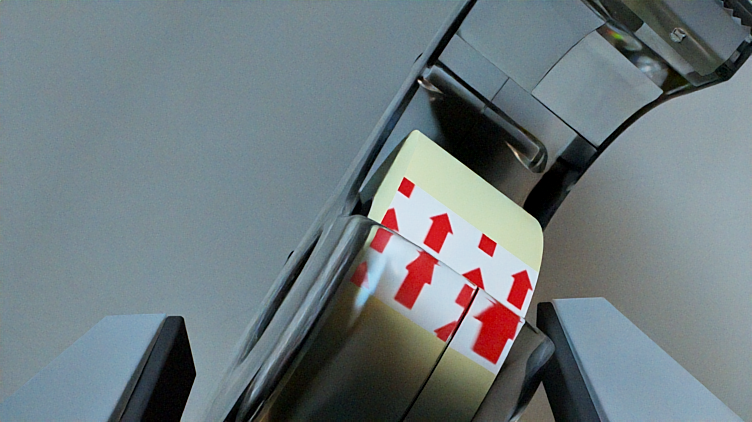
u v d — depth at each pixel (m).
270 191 0.136
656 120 0.132
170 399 0.089
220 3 0.120
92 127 0.129
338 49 0.124
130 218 0.138
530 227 0.100
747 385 0.162
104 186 0.135
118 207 0.137
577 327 0.095
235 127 0.130
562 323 0.097
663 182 0.138
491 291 0.089
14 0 0.119
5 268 0.142
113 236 0.139
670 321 0.153
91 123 0.129
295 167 0.134
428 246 0.086
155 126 0.129
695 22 0.082
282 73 0.126
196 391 0.158
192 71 0.125
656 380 0.084
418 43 0.124
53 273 0.143
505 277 0.091
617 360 0.088
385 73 0.126
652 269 0.147
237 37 0.123
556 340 0.094
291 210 0.138
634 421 0.077
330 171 0.135
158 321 0.094
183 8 0.120
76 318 0.148
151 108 0.128
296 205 0.138
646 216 0.141
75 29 0.121
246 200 0.137
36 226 0.138
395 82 0.127
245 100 0.128
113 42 0.122
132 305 0.147
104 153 0.132
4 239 0.139
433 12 0.122
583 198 0.139
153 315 0.095
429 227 0.087
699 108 0.131
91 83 0.125
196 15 0.121
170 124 0.129
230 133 0.131
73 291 0.145
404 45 0.124
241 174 0.134
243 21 0.121
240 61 0.125
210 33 0.122
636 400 0.081
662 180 0.138
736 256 0.146
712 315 0.153
